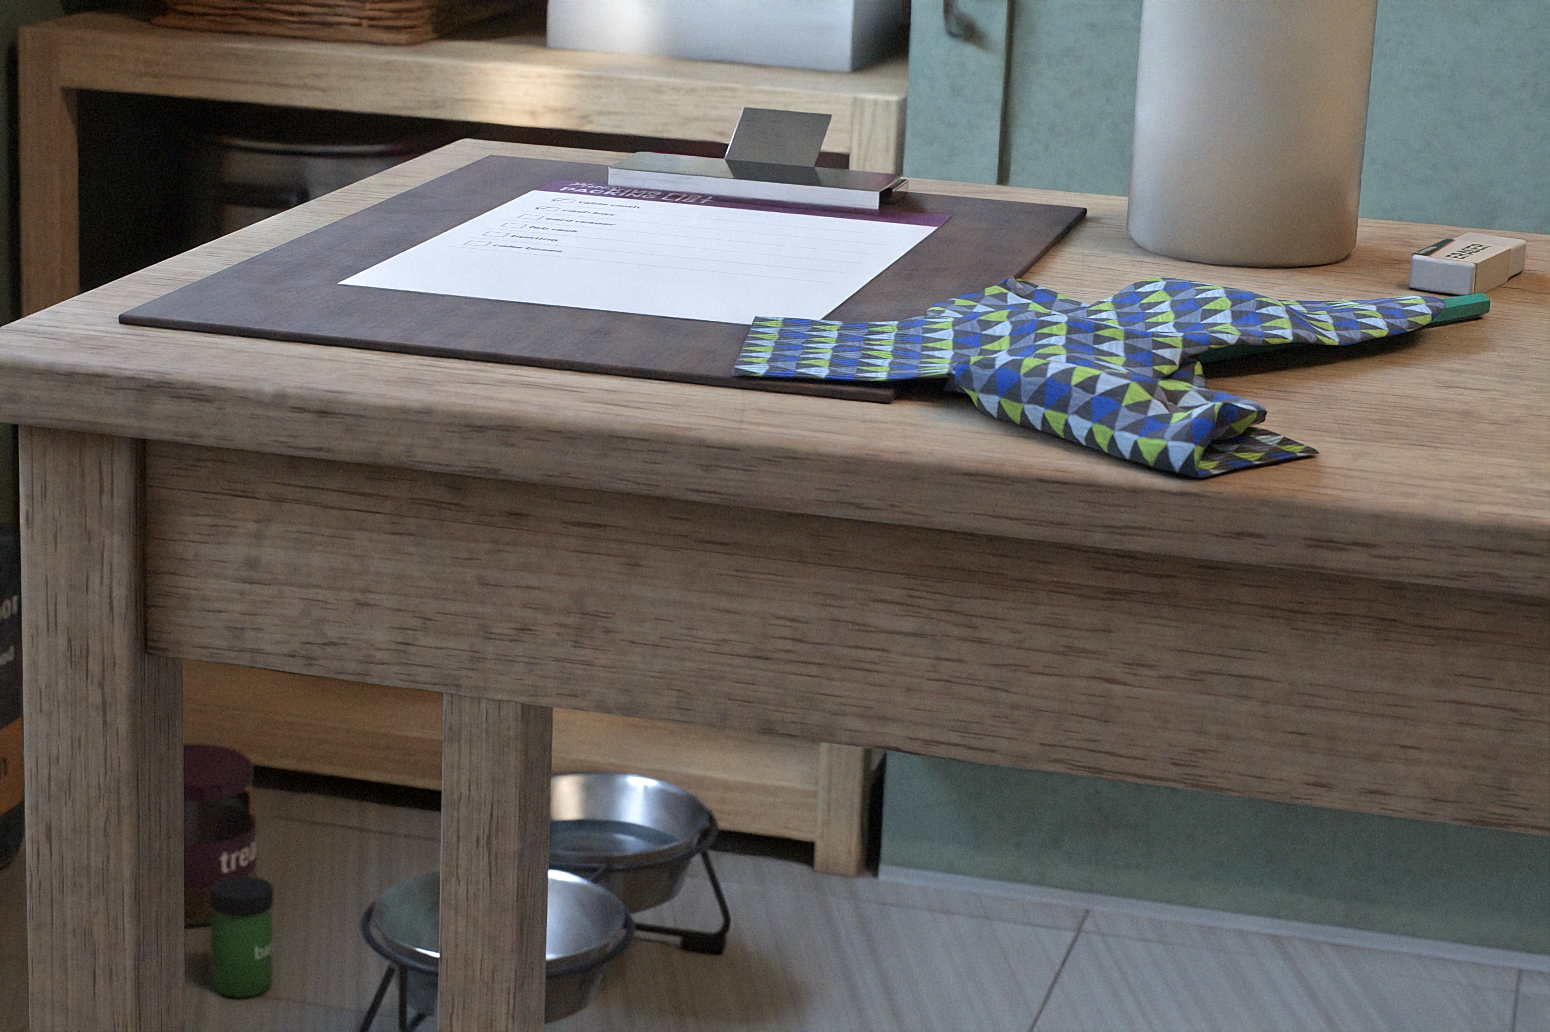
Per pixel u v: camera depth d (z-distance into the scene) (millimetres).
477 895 1331
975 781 2571
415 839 2649
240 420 896
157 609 943
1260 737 868
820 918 2529
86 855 960
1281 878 2526
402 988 2095
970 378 881
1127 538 840
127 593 936
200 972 2376
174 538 936
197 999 2331
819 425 874
